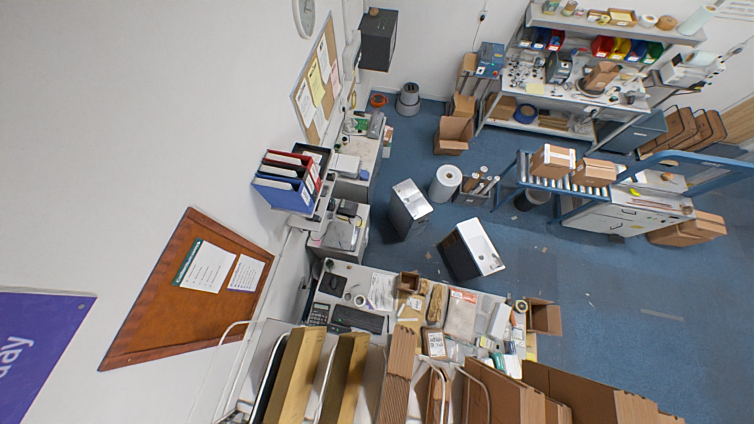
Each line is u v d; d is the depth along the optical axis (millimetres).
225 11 938
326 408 802
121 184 705
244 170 1253
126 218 738
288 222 1909
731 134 3659
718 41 2673
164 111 785
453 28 3117
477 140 3822
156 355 926
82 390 715
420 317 1961
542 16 2576
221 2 912
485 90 3732
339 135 2786
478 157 3700
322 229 2459
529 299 2057
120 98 660
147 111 734
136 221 769
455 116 3733
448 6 2917
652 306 2889
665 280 3002
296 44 1504
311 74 1769
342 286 2107
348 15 2197
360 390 1058
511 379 692
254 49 1141
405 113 3944
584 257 3113
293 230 2079
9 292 524
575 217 2979
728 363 2665
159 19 715
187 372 1142
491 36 3106
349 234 2375
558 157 2443
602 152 3730
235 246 1291
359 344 941
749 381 2601
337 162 2525
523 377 1053
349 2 2152
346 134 2783
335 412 806
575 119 3695
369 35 2691
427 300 2066
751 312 2861
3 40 459
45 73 518
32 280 564
